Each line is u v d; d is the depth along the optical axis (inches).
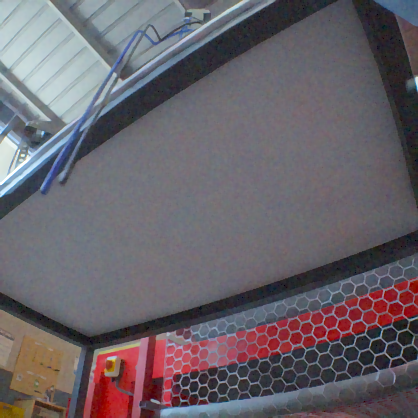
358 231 32.57
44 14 167.01
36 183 25.26
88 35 179.74
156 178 27.35
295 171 26.87
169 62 19.42
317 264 36.73
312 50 19.62
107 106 21.56
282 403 42.25
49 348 157.73
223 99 22.21
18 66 184.98
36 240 33.46
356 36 18.80
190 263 36.30
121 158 25.79
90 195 28.70
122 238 33.10
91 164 26.17
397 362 67.25
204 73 19.10
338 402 38.93
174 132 24.12
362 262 34.20
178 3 169.69
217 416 46.08
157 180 27.51
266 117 23.24
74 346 172.51
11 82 186.53
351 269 34.54
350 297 56.95
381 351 60.36
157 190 28.34
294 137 24.47
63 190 28.22
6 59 180.42
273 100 22.26
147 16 177.43
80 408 44.77
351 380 39.04
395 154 25.48
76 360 169.33
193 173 26.99
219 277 38.42
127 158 25.80
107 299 42.58
